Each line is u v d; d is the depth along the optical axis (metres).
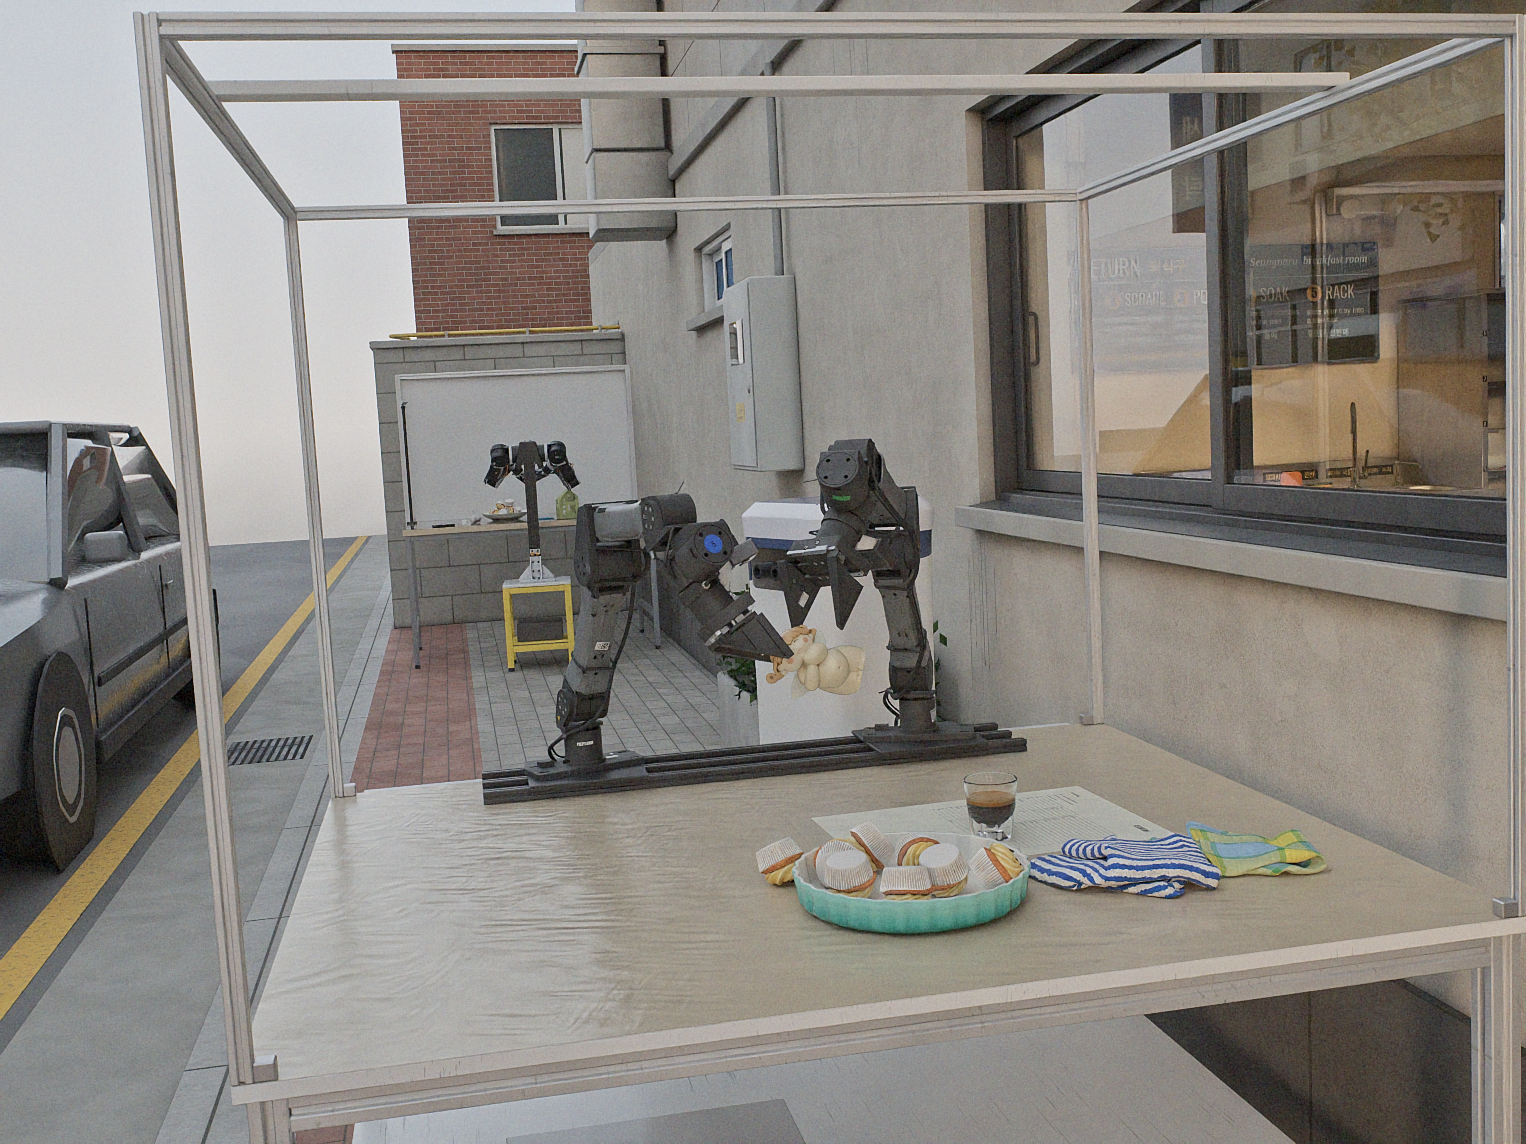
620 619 10.202
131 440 7.218
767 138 5.718
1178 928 1.648
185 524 1.317
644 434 9.835
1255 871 1.810
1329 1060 2.324
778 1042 1.481
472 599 10.438
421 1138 2.295
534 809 2.315
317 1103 1.394
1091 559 2.686
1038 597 3.390
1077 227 2.631
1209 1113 2.243
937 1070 2.438
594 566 2.257
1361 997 2.227
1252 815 2.075
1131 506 2.988
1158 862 1.759
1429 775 2.056
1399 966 1.615
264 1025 1.508
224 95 1.597
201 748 1.336
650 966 1.616
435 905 1.866
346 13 1.307
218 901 1.350
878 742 2.538
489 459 9.245
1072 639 3.219
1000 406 3.679
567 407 9.317
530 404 9.269
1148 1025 2.570
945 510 3.982
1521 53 1.537
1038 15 1.432
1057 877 1.796
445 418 9.169
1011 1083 2.377
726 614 2.017
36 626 4.789
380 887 1.953
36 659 4.743
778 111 5.511
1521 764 1.610
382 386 10.189
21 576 5.208
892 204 2.558
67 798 4.859
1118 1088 2.340
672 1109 2.349
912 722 2.544
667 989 1.548
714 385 7.199
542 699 7.311
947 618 4.030
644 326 9.462
